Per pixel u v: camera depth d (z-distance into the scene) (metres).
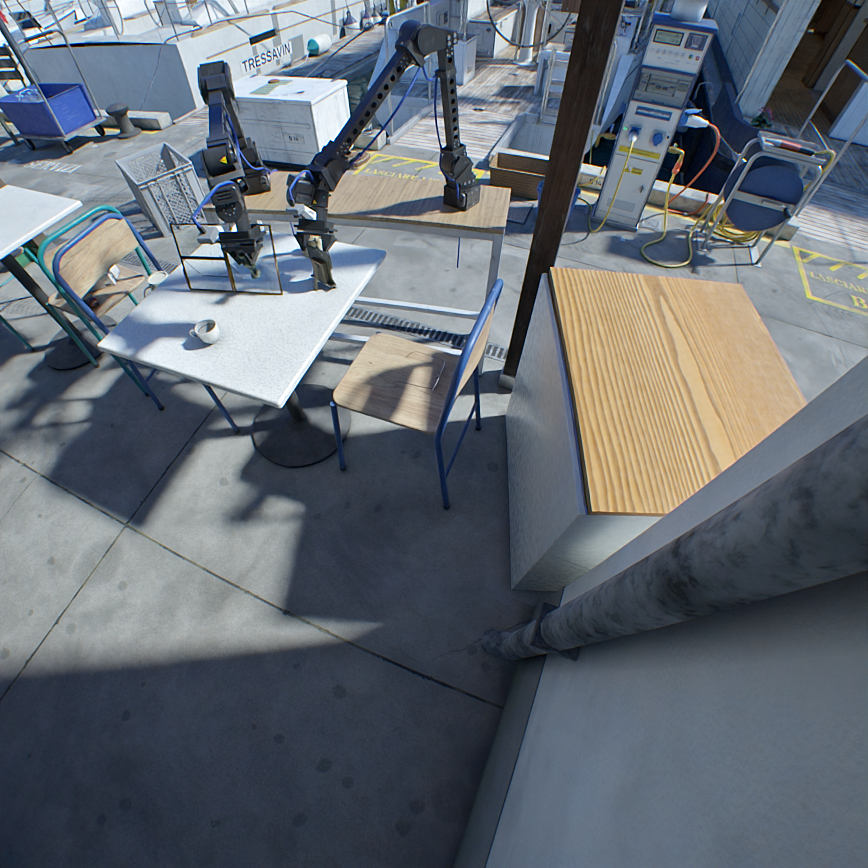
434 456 1.736
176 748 1.162
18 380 2.023
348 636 1.358
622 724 0.497
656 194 2.816
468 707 1.234
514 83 4.487
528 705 0.967
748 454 0.442
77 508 1.613
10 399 1.950
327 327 1.117
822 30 7.261
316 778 1.127
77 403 1.924
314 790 1.110
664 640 0.482
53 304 1.666
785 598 0.311
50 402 1.932
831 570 0.225
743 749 0.291
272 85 2.924
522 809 0.712
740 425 0.874
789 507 0.235
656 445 0.851
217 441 1.790
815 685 0.252
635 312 1.077
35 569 1.468
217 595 1.430
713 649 0.381
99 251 1.373
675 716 0.396
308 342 1.088
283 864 1.007
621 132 2.228
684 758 0.354
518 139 4.043
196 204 2.969
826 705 0.238
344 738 1.188
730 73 4.583
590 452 0.845
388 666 1.305
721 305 1.097
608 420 0.888
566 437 0.909
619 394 0.926
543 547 1.042
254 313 1.158
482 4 5.172
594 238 2.610
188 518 1.593
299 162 3.134
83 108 3.652
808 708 0.250
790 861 0.215
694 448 0.844
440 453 1.293
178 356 1.074
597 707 0.593
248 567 1.488
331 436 1.770
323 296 1.189
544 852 0.549
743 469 0.442
